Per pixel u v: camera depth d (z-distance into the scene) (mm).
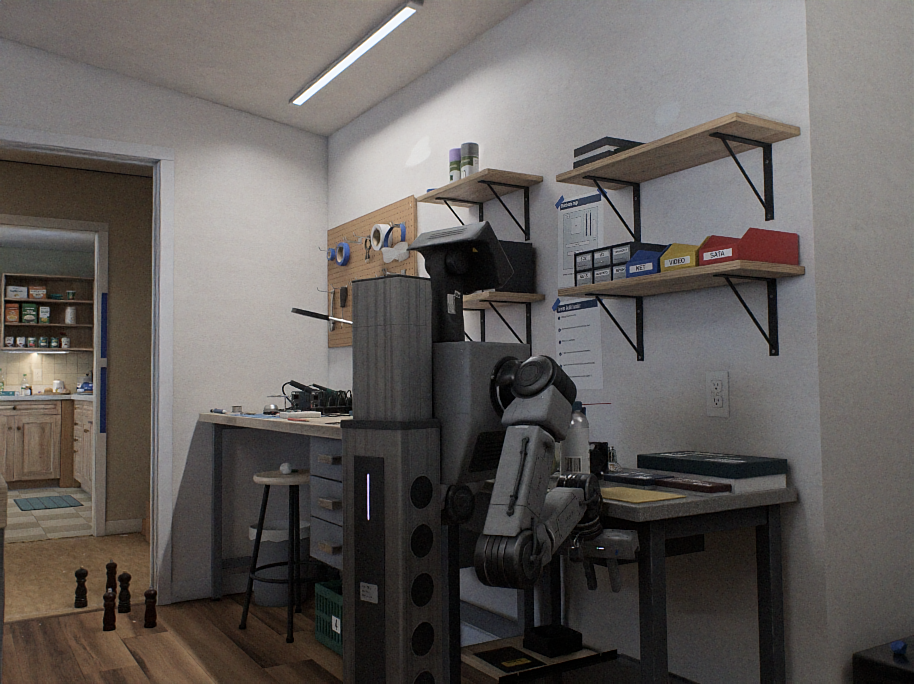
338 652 2990
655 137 2275
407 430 1487
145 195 5731
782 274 1861
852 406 1893
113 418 5548
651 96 2290
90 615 3565
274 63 3477
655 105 2277
